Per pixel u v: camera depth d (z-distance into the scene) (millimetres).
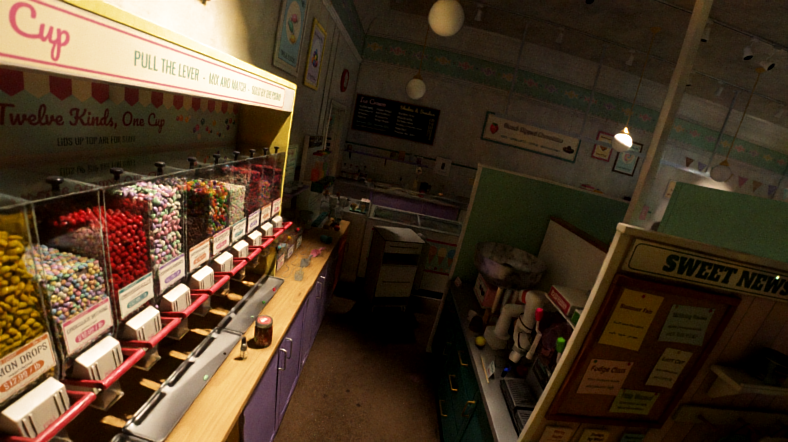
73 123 740
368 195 5413
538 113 5477
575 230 2059
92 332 603
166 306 856
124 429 805
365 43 5257
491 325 1970
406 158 5804
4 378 427
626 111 5374
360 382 2351
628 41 3748
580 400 926
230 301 1588
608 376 893
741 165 5518
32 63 403
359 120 5605
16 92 587
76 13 448
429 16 1882
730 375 836
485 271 2133
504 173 2383
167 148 1147
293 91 1595
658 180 5710
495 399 1391
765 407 949
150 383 996
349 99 5200
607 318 835
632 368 886
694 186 1314
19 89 592
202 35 1270
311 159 3101
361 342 2835
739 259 763
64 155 734
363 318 3218
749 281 790
